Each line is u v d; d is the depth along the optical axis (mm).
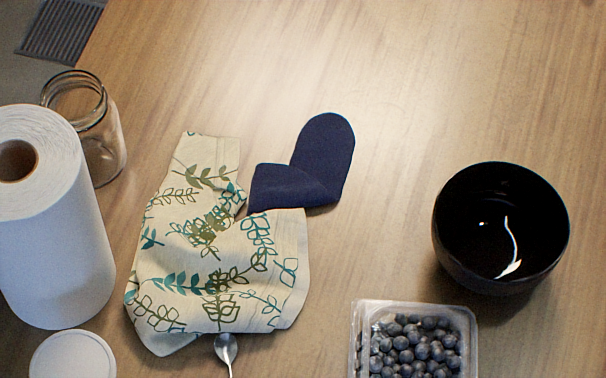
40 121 862
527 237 1031
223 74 1142
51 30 2364
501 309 1023
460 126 1107
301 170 1081
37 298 962
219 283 1027
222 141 1103
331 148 1097
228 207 1064
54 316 1000
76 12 2382
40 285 937
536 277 951
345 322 1023
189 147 1090
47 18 2379
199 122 1118
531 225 1029
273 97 1128
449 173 1084
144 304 995
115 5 1186
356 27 1162
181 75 1143
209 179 1078
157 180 1092
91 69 1151
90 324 1032
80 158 846
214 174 1081
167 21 1174
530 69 1134
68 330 931
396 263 1046
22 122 862
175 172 1074
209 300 1001
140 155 1105
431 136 1103
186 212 1058
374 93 1126
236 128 1114
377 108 1118
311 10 1173
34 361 921
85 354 923
